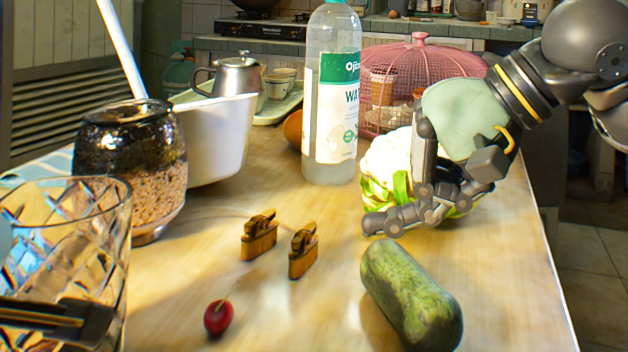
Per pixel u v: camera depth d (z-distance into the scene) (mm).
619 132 456
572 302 1864
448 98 441
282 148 998
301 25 2983
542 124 1856
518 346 509
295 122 971
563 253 2175
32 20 2703
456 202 445
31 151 2754
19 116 2679
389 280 527
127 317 526
